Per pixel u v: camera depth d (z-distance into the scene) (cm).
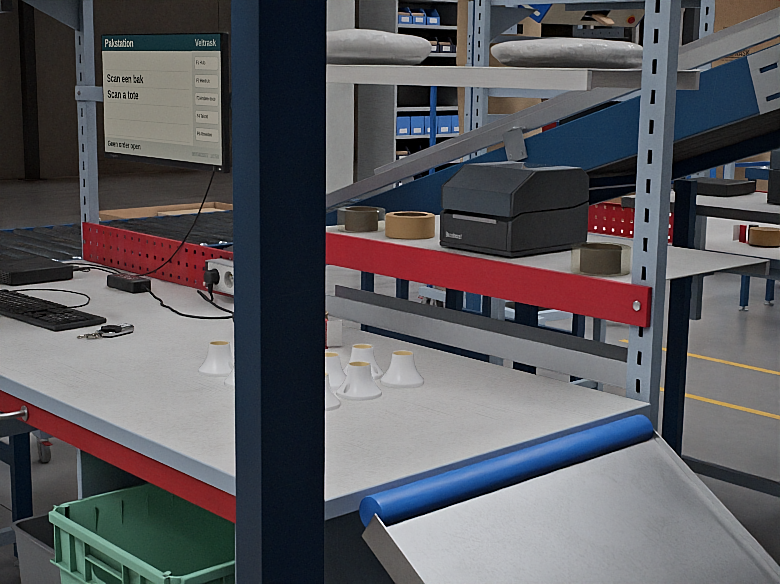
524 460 183.3
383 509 163.7
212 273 293.0
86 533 196.1
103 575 214.7
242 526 90.8
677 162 336.7
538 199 242.2
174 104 292.3
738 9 361.5
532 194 240.8
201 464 177.6
